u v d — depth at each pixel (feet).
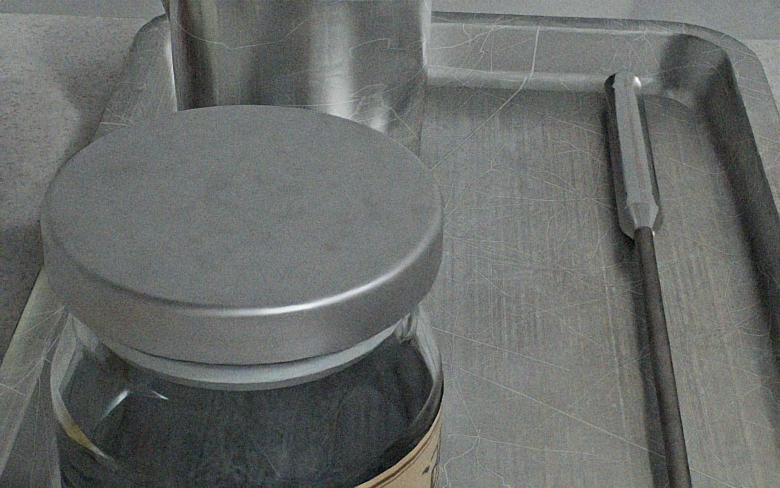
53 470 1.167
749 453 1.219
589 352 1.322
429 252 0.942
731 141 1.574
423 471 1.023
